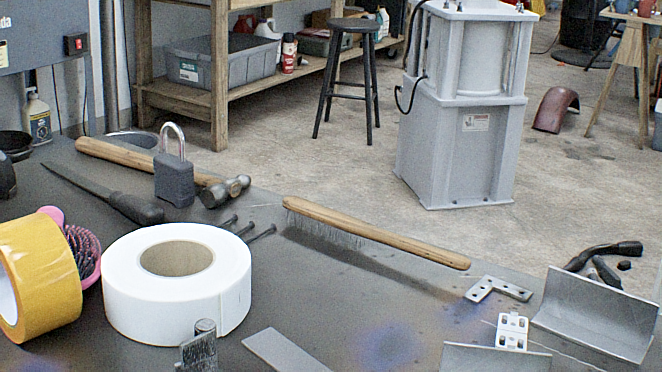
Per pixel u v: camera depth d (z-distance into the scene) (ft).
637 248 8.395
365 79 11.675
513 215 9.502
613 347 2.132
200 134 12.036
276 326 2.225
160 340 2.078
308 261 2.634
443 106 9.050
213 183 3.132
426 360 2.084
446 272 2.596
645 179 10.941
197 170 3.421
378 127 12.812
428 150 9.483
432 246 2.547
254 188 3.251
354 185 10.264
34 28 8.169
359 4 18.042
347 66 17.153
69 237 2.463
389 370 2.033
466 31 9.037
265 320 2.253
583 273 8.034
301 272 2.555
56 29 8.459
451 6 9.220
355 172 10.739
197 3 11.089
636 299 2.094
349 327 2.237
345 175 10.609
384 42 16.215
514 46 9.216
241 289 2.188
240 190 3.153
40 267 1.932
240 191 3.211
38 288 1.915
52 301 1.951
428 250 2.516
